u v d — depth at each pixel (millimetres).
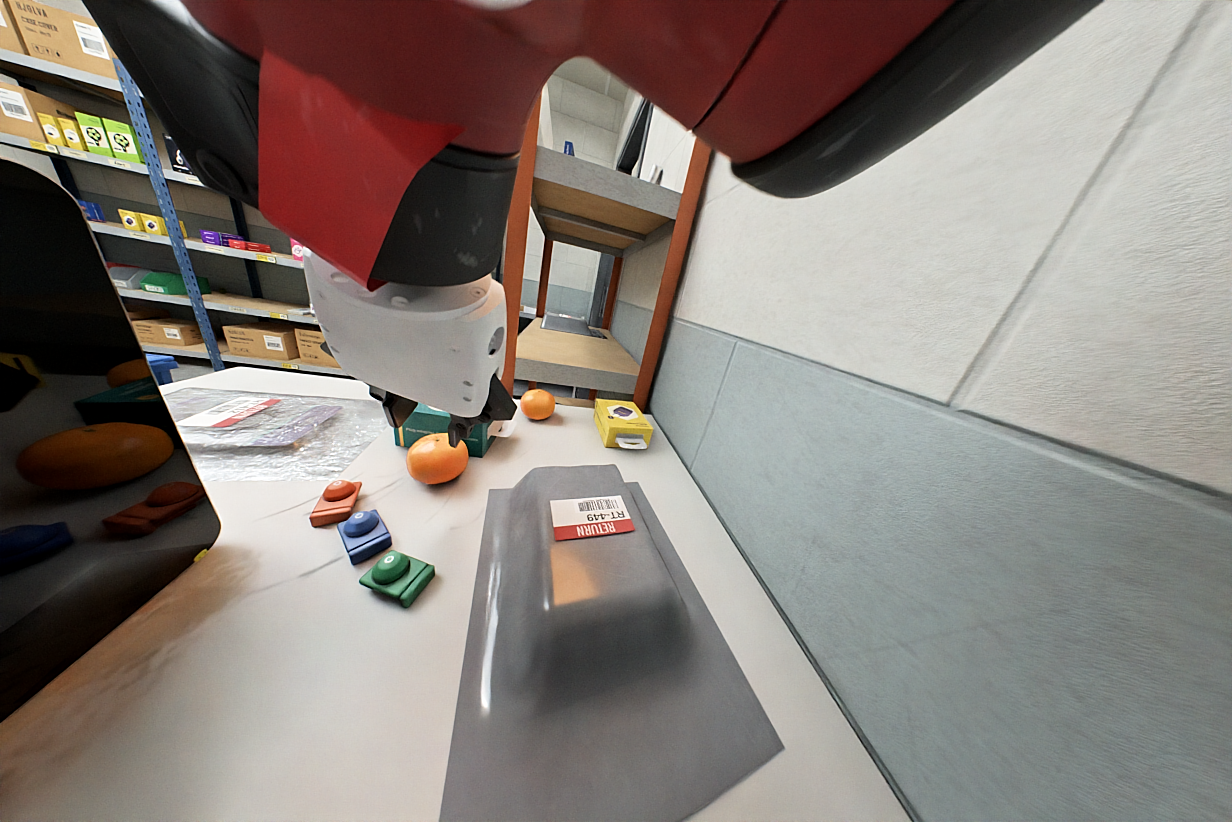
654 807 123
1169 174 92
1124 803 85
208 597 157
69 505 117
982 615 124
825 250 238
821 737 159
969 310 143
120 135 1332
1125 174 101
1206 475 81
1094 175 108
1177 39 92
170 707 117
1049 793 99
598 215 704
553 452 400
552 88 1908
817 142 62
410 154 64
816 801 134
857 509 188
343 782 111
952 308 150
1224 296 81
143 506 143
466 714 139
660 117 877
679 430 481
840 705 176
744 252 357
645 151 1039
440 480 277
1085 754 93
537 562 194
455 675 154
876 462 180
